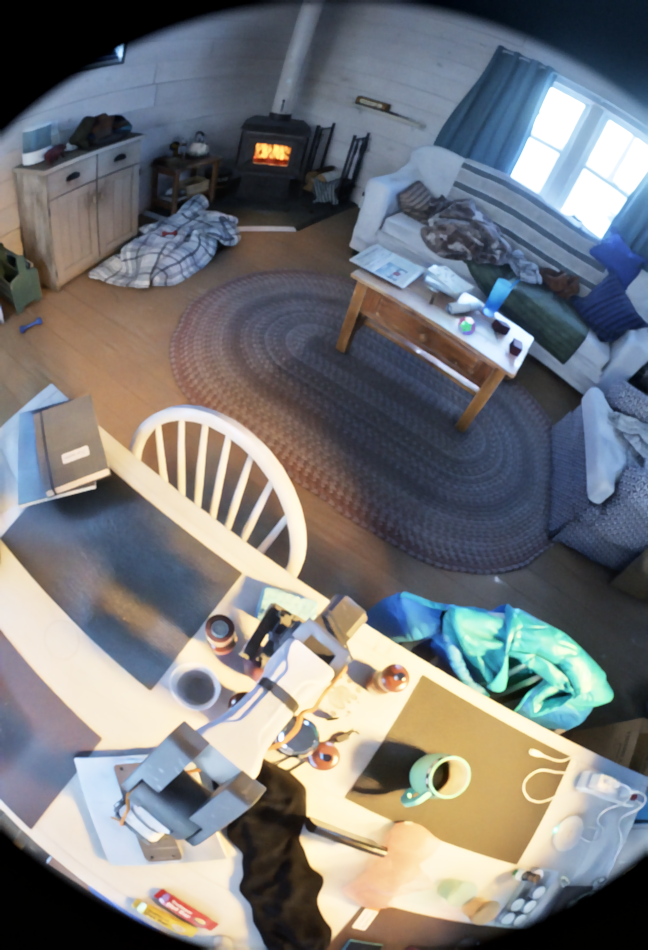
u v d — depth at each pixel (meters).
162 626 0.728
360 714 0.732
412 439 2.116
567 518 1.907
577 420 2.180
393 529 1.829
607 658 1.734
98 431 0.825
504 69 1.898
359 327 2.296
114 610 0.716
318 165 3.399
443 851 0.596
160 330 2.124
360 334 2.442
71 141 1.525
